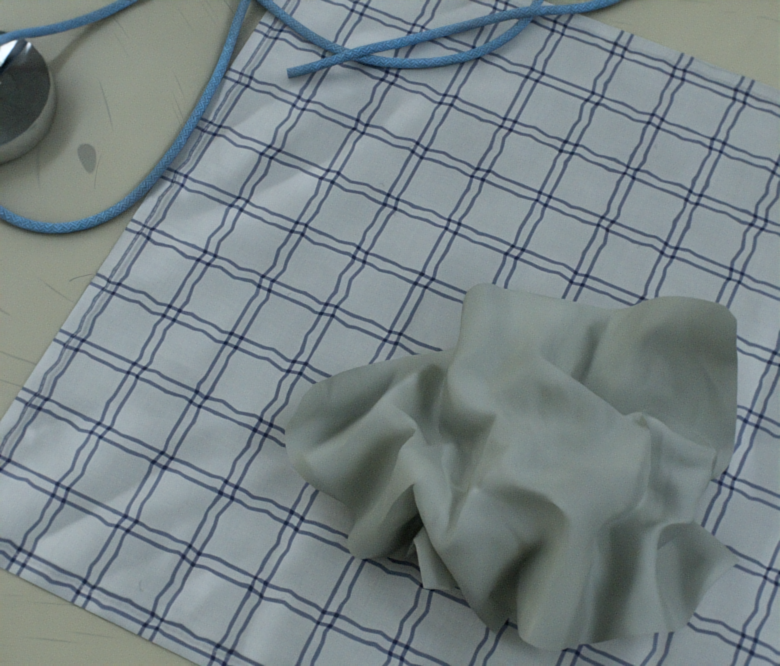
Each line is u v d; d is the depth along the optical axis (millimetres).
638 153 685
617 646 586
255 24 721
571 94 700
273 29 718
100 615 594
